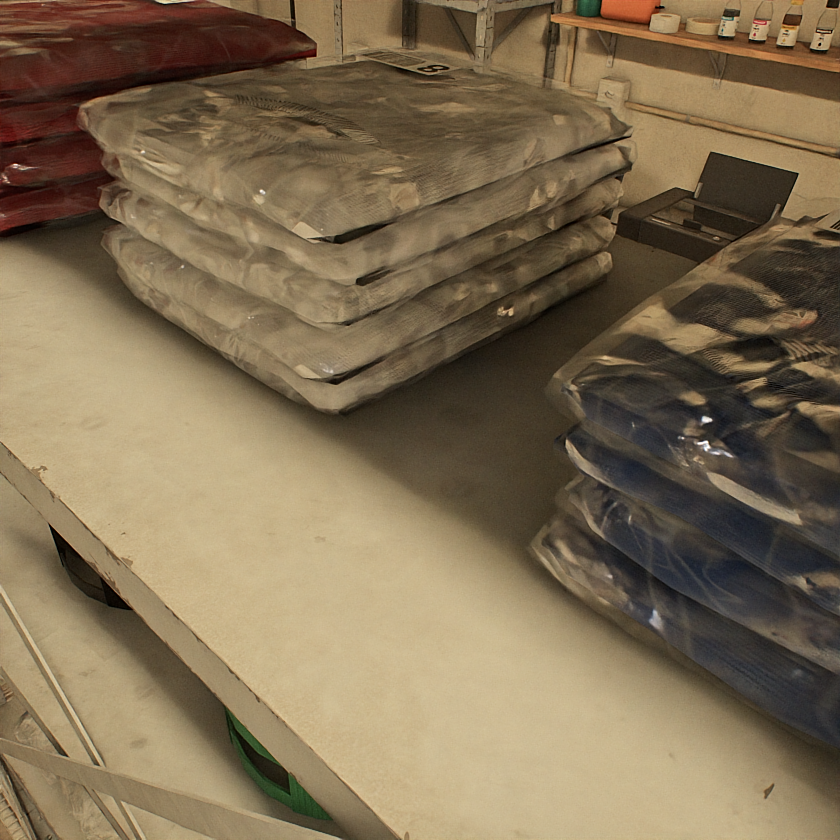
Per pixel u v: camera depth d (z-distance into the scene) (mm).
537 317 424
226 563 278
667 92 2417
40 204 495
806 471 204
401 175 306
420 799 212
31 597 678
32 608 668
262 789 547
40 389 360
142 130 351
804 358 243
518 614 263
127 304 427
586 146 384
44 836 1137
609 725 231
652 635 245
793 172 2125
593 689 241
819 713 223
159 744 572
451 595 269
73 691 605
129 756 564
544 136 359
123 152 355
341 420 348
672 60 2369
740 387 233
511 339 410
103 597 669
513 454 332
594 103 395
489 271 393
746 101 2273
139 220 394
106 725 583
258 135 336
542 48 2646
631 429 230
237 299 357
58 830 862
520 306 416
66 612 666
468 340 389
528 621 261
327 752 222
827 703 223
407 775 217
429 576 275
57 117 475
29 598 677
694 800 214
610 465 245
